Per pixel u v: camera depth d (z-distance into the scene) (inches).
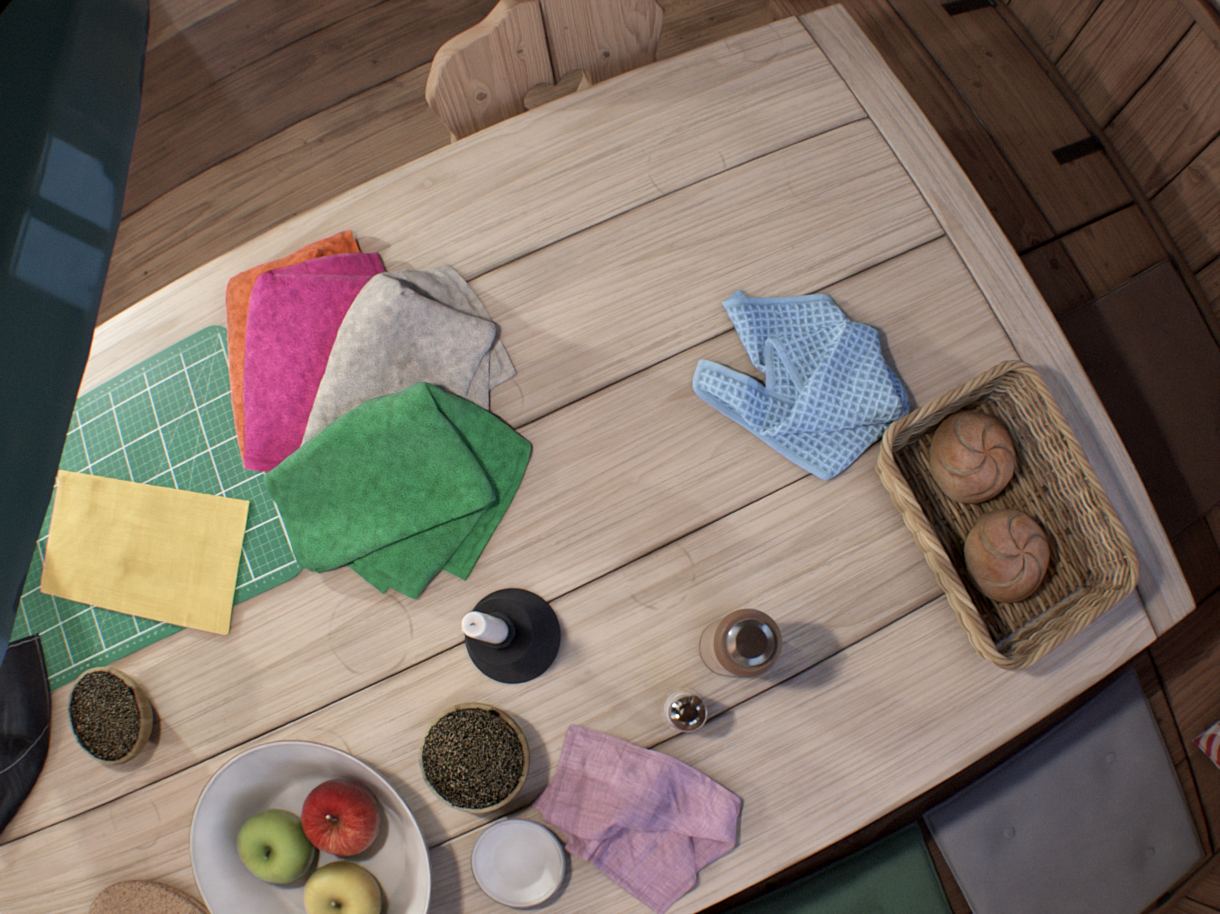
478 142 39.91
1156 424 48.68
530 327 38.13
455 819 34.20
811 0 55.44
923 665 35.47
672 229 39.06
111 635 35.27
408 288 34.74
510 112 41.65
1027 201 52.57
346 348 34.64
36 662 34.88
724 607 35.91
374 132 73.20
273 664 35.31
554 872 33.23
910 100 40.62
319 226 39.08
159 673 35.13
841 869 44.06
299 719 34.92
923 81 54.22
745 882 33.76
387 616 35.75
